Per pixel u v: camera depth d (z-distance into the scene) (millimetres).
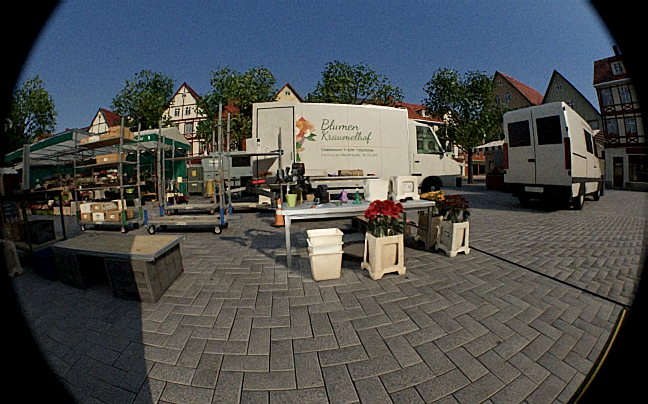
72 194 3786
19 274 638
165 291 1303
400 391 603
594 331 417
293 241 2748
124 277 1069
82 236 1309
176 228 3312
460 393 515
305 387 662
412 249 2277
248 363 774
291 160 5471
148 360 634
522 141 4003
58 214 3762
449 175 6657
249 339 951
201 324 1013
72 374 309
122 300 1043
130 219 2909
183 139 7969
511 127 4271
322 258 1638
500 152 10676
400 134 6163
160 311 1047
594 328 434
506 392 428
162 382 541
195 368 683
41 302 578
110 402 314
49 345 345
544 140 3383
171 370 624
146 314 978
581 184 2985
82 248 1034
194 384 587
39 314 472
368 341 938
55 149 4375
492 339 755
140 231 2952
